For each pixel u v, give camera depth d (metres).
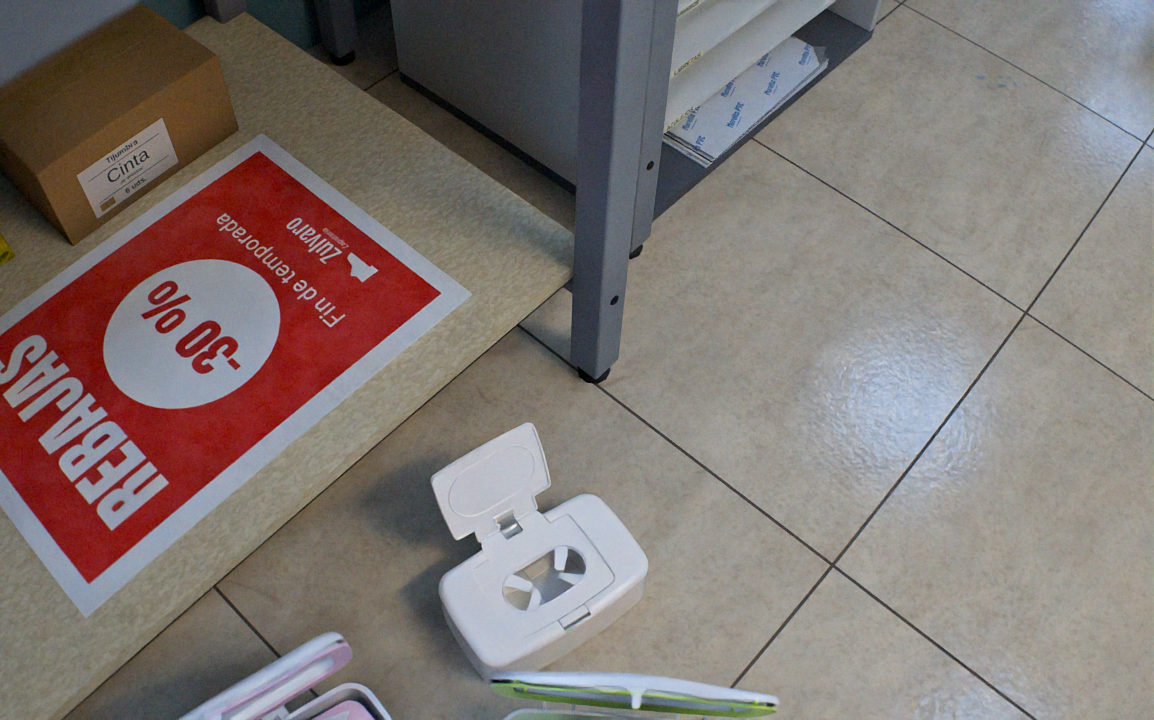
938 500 1.066
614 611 0.957
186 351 0.933
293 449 0.881
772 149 1.360
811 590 1.007
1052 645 0.972
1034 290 1.234
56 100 0.978
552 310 1.197
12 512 0.833
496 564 0.948
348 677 0.946
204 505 0.844
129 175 1.015
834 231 1.279
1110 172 1.364
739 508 1.058
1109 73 1.495
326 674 0.831
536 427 1.108
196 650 0.955
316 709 0.852
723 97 1.369
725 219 1.285
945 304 1.217
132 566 0.810
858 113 1.408
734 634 0.980
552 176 1.307
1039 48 1.520
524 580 0.940
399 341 0.944
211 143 1.085
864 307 1.211
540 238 1.023
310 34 1.444
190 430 0.885
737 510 1.056
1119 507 1.062
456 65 1.295
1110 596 1.002
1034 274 1.249
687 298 1.212
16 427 0.881
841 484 1.075
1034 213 1.311
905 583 1.011
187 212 1.032
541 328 1.182
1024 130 1.405
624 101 0.796
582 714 0.853
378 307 0.966
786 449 1.098
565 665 0.960
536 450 0.950
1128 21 1.582
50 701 0.744
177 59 1.012
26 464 0.859
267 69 1.167
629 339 1.176
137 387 0.909
